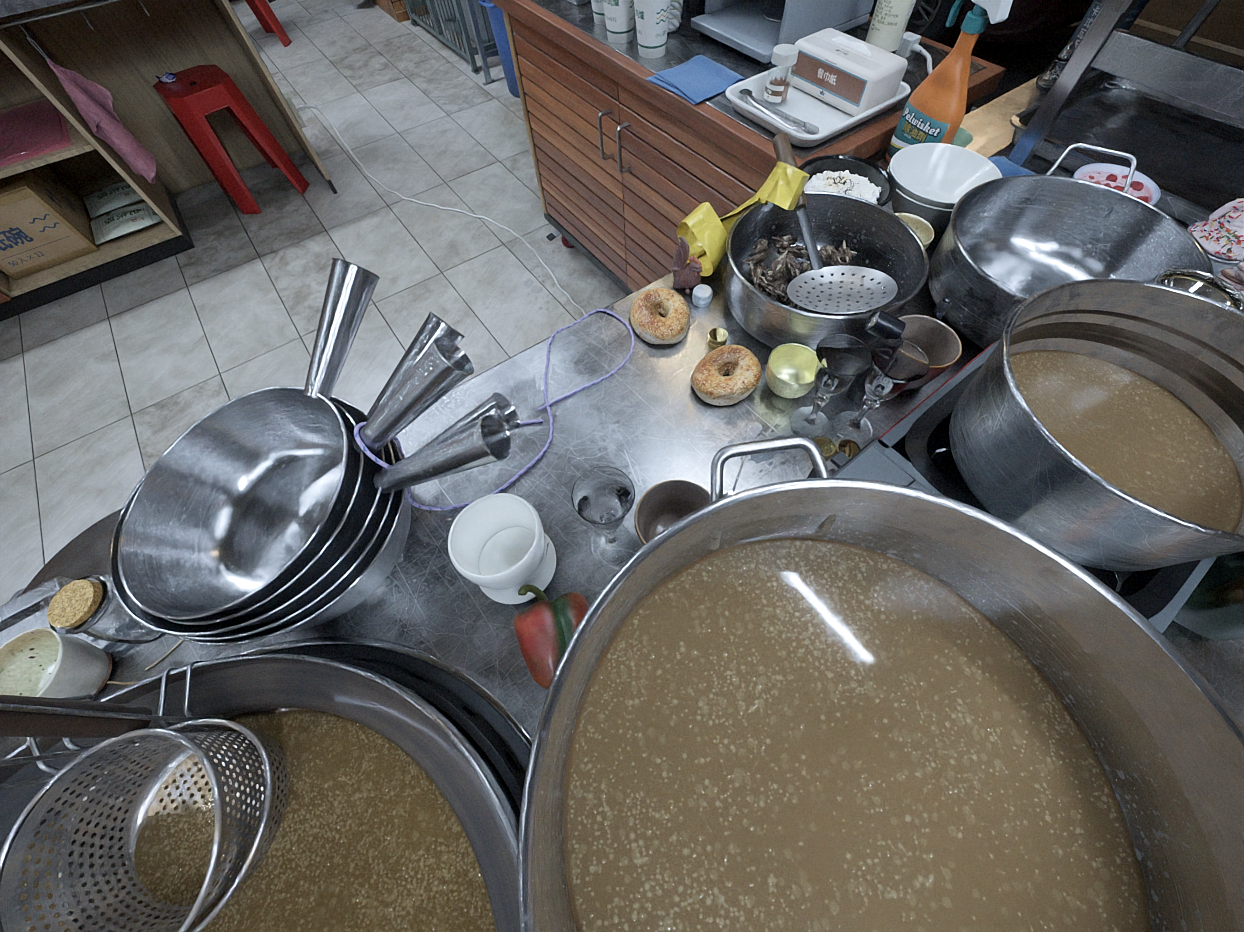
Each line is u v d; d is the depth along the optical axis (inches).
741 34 41.78
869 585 14.97
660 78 40.30
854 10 42.04
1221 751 9.83
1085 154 33.49
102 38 75.80
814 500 13.27
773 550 15.62
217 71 79.22
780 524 14.75
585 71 48.44
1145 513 13.00
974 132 38.14
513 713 18.45
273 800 15.20
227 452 20.31
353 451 18.15
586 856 11.84
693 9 47.32
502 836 14.48
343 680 16.76
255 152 96.16
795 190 24.81
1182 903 10.48
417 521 22.57
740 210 29.09
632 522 22.26
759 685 13.65
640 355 27.36
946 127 31.78
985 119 39.07
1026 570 12.24
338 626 20.25
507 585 17.68
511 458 24.16
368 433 17.69
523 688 18.88
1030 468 15.00
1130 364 18.84
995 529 11.95
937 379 25.96
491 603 20.57
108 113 69.21
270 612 15.80
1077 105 39.74
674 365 26.92
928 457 19.76
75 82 65.32
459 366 17.82
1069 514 14.75
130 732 13.81
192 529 19.39
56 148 68.13
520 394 26.18
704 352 27.35
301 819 15.71
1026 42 117.43
